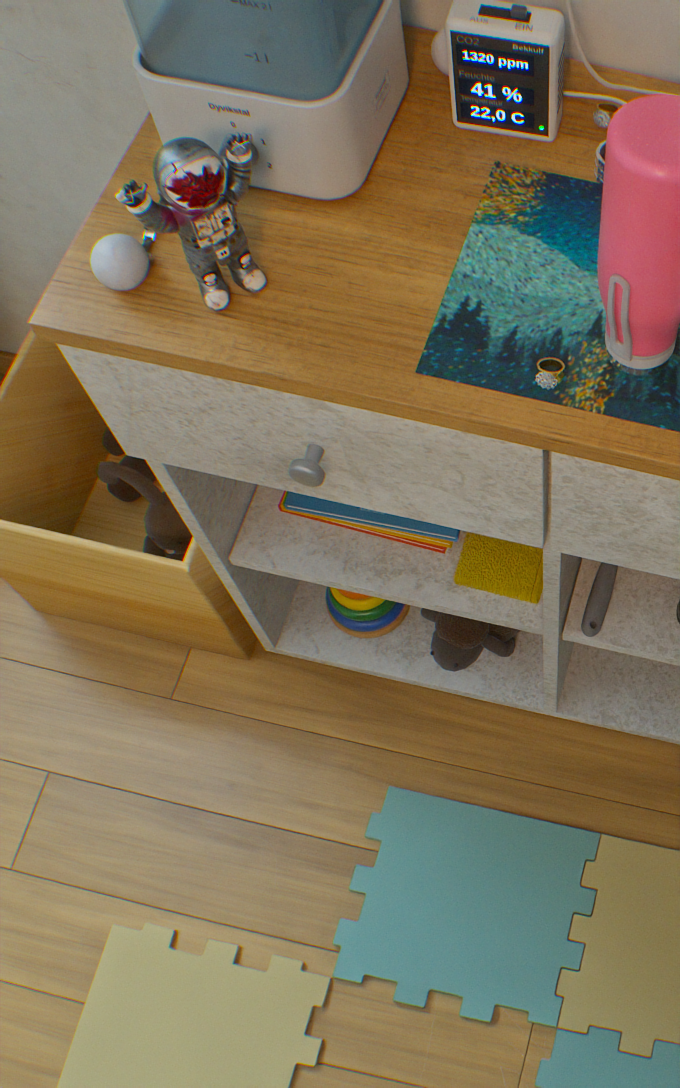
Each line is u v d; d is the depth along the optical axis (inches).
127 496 61.68
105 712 58.72
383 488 37.11
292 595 58.96
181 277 32.65
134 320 31.90
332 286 33.10
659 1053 55.06
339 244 33.73
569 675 59.33
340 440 34.66
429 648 59.01
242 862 56.63
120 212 33.35
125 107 43.89
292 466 34.59
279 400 33.11
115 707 58.89
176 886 55.76
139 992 53.22
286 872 56.71
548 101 34.42
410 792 58.66
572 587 49.92
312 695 60.45
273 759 58.86
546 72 33.37
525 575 49.31
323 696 60.50
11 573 55.31
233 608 56.60
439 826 58.15
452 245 34.18
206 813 57.35
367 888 56.51
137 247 31.39
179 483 42.22
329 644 58.46
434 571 49.55
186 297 32.40
